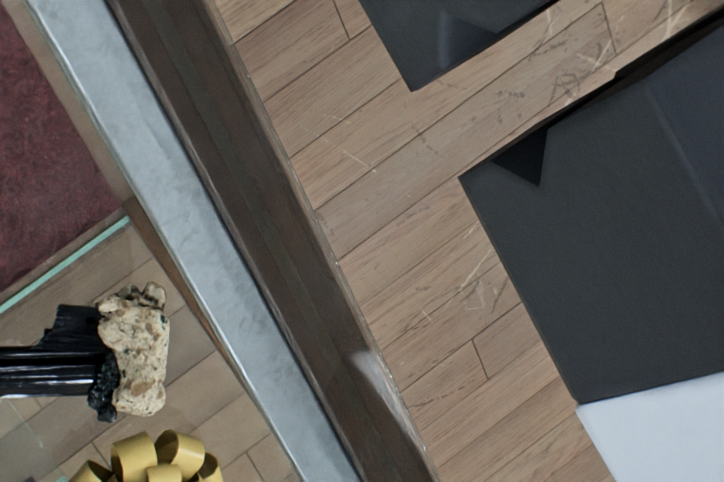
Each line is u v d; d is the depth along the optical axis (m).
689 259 0.056
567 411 2.392
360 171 1.961
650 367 0.061
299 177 1.920
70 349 0.569
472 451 2.333
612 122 0.056
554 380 2.342
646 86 0.054
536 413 2.360
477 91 1.987
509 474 2.402
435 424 2.264
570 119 0.058
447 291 2.140
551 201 0.062
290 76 1.838
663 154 0.055
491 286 2.177
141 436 0.624
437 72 0.064
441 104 1.969
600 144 0.057
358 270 2.043
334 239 1.997
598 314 0.062
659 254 0.057
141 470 0.622
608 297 0.061
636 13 2.050
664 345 0.060
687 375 0.059
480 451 2.342
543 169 0.061
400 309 2.115
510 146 0.065
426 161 2.005
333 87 1.876
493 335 2.228
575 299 0.063
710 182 0.054
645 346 0.061
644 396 0.062
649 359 0.061
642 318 0.060
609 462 0.067
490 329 2.219
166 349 0.577
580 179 0.059
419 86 0.066
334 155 1.928
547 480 2.454
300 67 1.839
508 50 1.977
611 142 0.057
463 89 1.974
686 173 0.054
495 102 2.010
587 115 0.057
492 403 2.300
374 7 0.066
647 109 0.054
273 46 1.806
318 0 1.804
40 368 0.568
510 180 0.063
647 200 0.057
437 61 0.064
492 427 2.328
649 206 0.057
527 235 0.064
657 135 0.055
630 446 0.065
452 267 2.122
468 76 1.967
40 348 0.566
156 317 0.569
